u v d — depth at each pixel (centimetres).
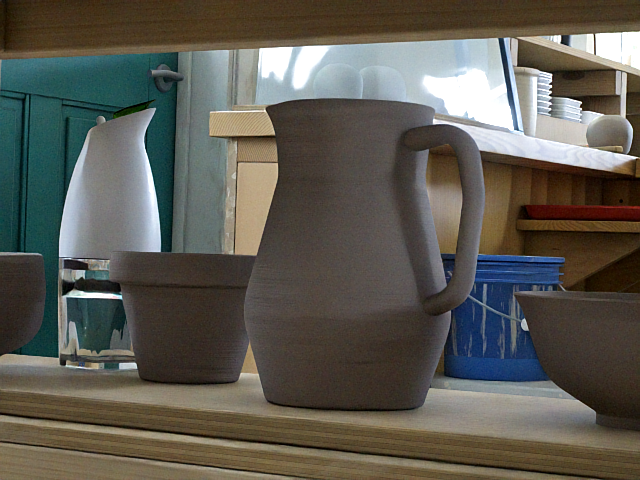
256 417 89.4
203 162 374.5
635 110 480.7
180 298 105.7
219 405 93.2
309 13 114.9
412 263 92.8
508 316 239.9
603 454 78.9
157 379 107.5
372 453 85.6
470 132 256.7
